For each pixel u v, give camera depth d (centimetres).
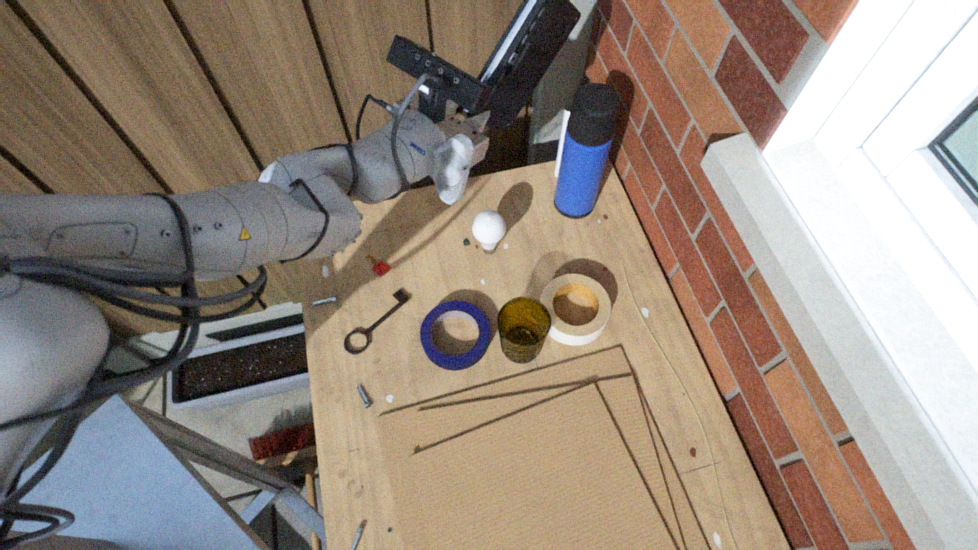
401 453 82.0
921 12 50.2
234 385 162.6
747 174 66.2
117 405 84.0
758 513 79.0
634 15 89.3
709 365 90.8
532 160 138.0
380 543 76.9
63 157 106.3
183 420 170.3
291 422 170.1
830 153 64.2
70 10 84.2
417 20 99.2
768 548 76.8
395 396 86.8
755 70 63.9
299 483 161.7
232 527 76.0
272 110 109.3
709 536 77.5
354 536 76.8
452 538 75.3
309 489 156.3
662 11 80.8
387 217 103.1
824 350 57.0
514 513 76.9
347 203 54.8
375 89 111.3
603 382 86.6
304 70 102.1
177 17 89.1
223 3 89.1
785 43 58.3
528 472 79.5
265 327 180.4
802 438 70.5
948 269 53.5
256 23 92.1
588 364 88.8
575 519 76.5
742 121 68.3
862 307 57.0
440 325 92.7
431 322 90.2
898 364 54.1
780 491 78.2
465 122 69.2
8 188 107.9
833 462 65.6
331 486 80.4
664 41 82.1
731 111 70.7
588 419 83.2
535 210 104.0
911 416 52.1
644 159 97.5
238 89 103.3
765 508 79.3
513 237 101.1
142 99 100.0
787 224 62.6
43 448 166.1
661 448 82.5
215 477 162.3
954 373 52.9
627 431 83.0
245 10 89.8
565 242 100.6
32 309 24.8
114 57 92.1
